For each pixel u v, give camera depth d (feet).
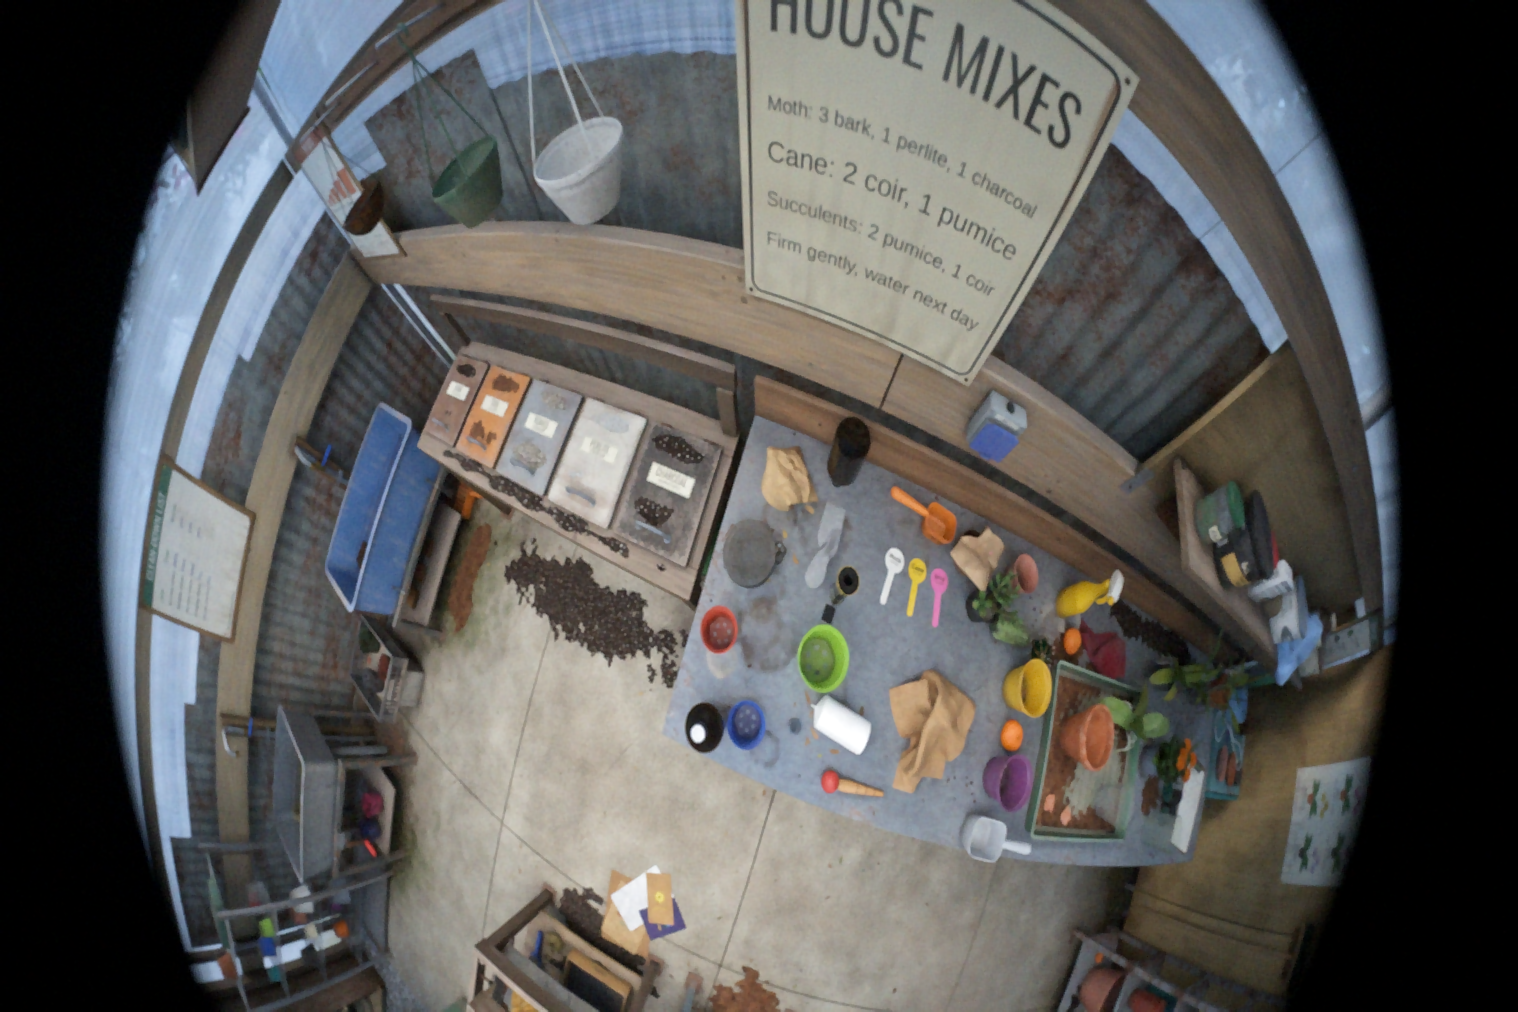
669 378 4.453
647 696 5.652
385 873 4.365
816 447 3.452
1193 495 1.406
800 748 2.855
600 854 5.039
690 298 2.705
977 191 1.256
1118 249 1.233
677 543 3.624
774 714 2.925
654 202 2.454
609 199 1.594
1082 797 2.522
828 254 1.921
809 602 3.128
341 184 1.965
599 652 5.823
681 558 3.589
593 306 3.163
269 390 2.448
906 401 2.685
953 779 2.721
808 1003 4.346
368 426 4.775
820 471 3.396
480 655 5.813
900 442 2.958
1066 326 1.817
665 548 3.616
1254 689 2.291
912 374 2.442
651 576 3.616
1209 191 0.485
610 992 4.060
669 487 3.759
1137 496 2.010
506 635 5.899
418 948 4.194
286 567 3.242
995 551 2.915
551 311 4.107
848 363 2.642
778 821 5.161
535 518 3.795
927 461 2.990
